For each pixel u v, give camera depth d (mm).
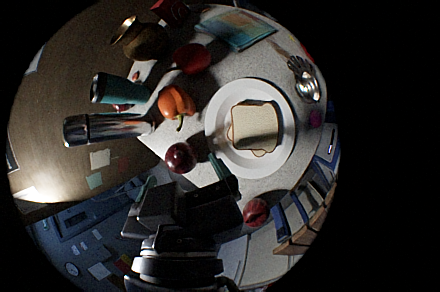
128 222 79
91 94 172
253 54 103
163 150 301
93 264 446
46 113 128
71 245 467
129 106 309
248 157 181
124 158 698
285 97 97
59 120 197
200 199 76
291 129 100
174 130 267
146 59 202
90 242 791
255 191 180
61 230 553
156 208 60
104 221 1309
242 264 376
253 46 90
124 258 836
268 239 413
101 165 533
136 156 815
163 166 1305
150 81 270
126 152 680
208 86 192
